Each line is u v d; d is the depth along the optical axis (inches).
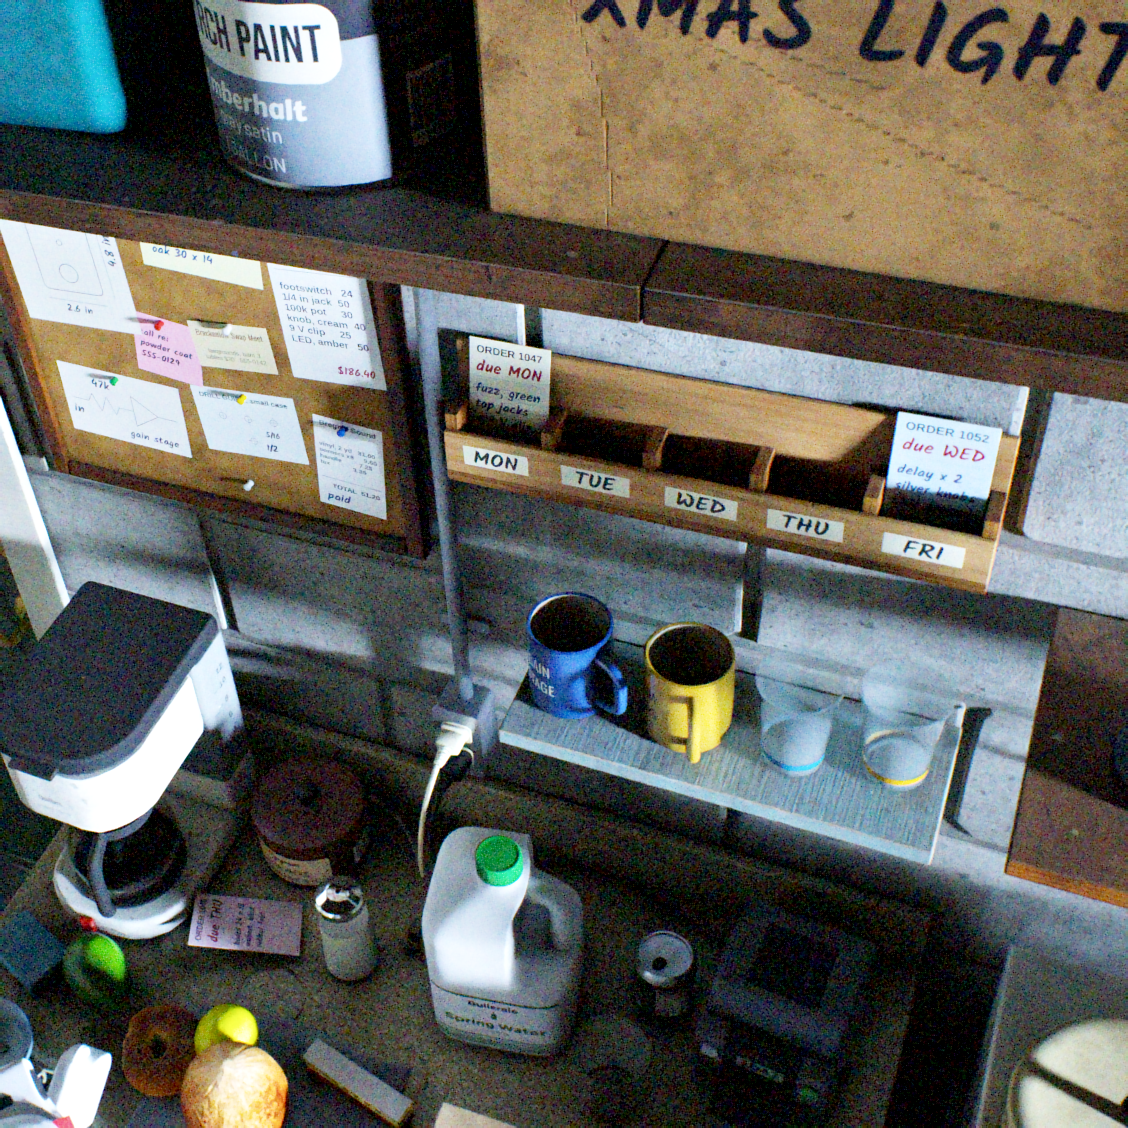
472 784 72.30
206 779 74.04
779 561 55.80
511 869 60.71
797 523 51.53
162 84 39.76
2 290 64.04
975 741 57.28
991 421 48.09
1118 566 49.72
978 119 28.19
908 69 28.21
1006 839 59.88
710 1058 61.98
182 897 72.02
